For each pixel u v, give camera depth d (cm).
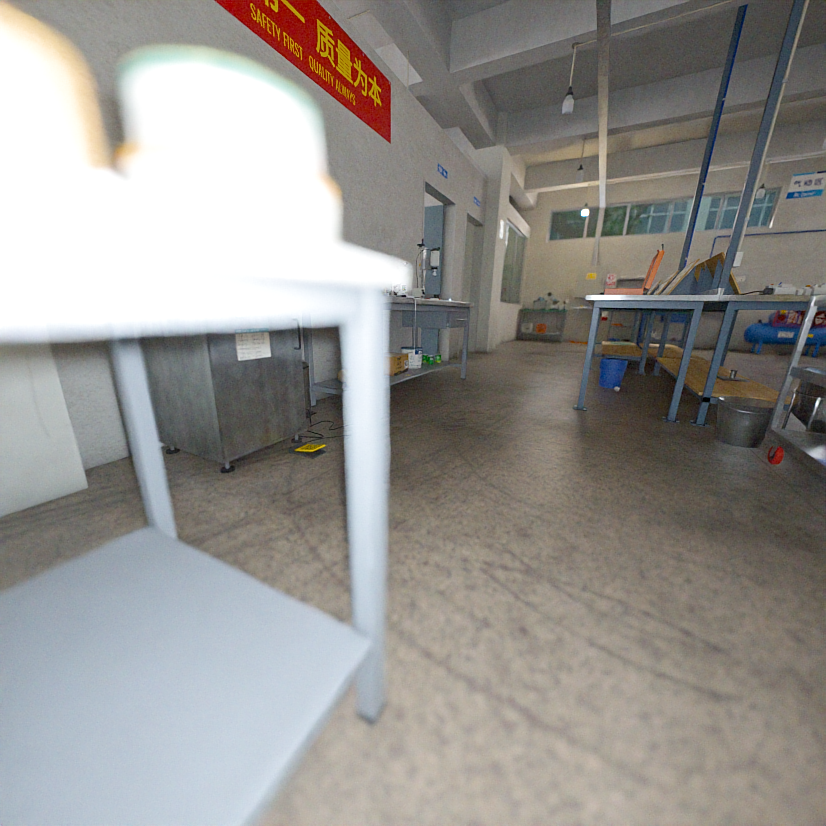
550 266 892.8
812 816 54.2
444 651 77.7
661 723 65.4
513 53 351.6
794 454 155.5
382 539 55.5
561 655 77.6
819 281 689.0
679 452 193.7
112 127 148.5
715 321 772.6
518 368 466.2
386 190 325.0
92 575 70.3
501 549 111.2
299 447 181.1
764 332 696.1
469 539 115.7
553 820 52.7
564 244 867.5
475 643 79.8
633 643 80.9
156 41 157.6
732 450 198.6
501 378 394.0
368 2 296.9
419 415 249.3
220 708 47.8
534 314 937.0
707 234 745.3
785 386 174.3
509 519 127.3
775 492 152.4
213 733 45.0
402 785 56.0
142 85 28.7
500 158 546.9
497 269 610.9
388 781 56.4
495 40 355.9
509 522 125.5
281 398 175.1
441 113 539.9
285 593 92.3
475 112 458.3
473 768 58.2
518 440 205.6
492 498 141.3
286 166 31.1
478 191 532.1
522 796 55.1
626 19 309.5
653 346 578.5
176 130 28.9
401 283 44.9
